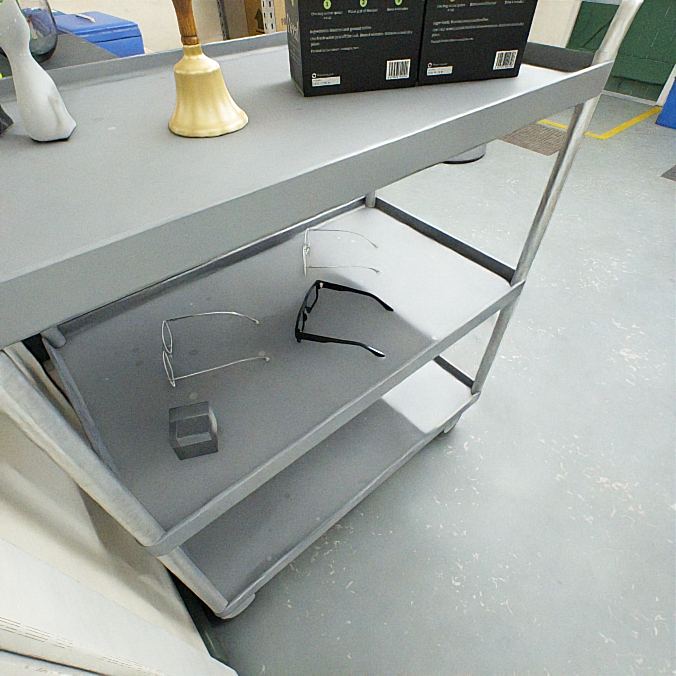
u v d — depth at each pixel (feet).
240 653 2.644
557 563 2.991
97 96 1.669
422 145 1.229
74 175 1.165
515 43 1.709
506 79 1.786
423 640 2.683
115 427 1.918
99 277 0.822
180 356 2.222
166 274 0.915
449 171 7.500
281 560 2.501
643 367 4.260
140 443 1.858
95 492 1.160
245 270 2.751
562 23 10.587
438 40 1.625
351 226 3.124
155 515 1.635
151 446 1.847
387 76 1.660
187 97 1.317
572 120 1.908
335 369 2.149
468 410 3.913
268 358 2.185
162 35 6.395
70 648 0.842
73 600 0.964
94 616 1.025
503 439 3.695
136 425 1.924
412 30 1.571
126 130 1.404
